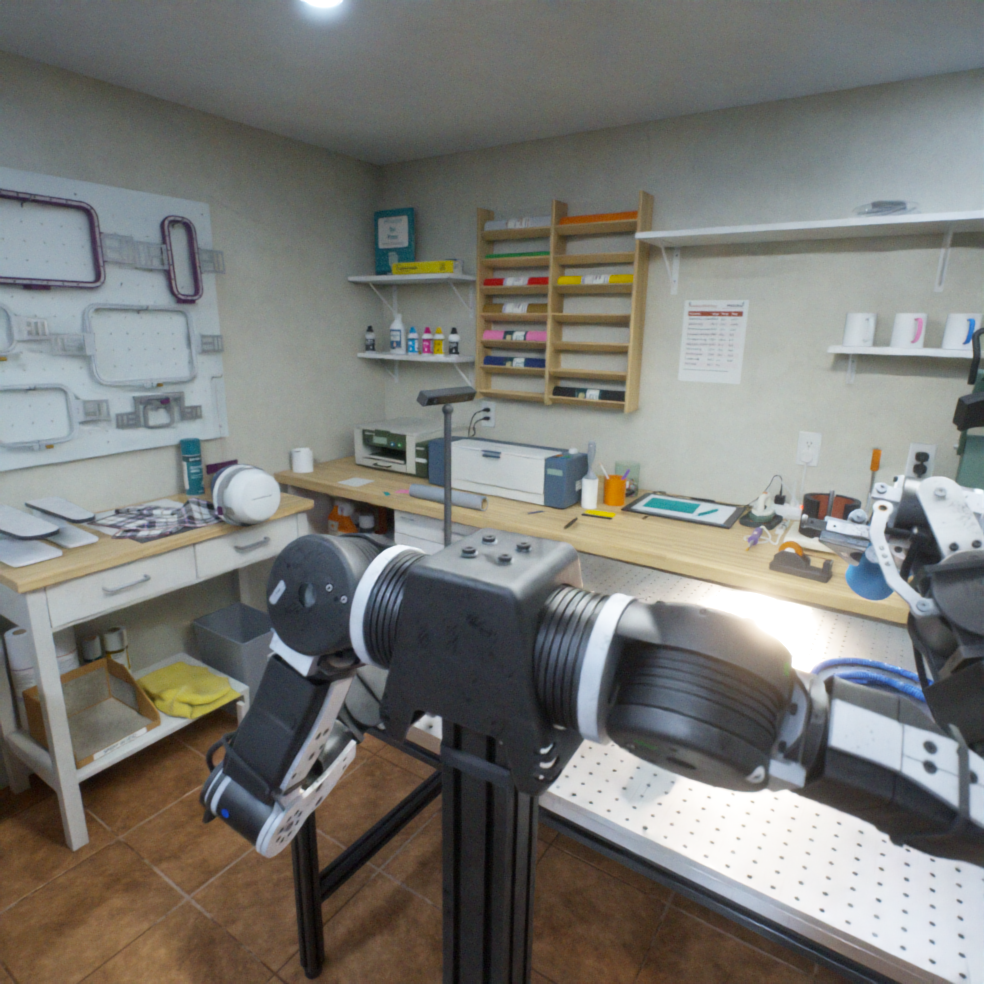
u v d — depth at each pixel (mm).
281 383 2570
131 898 1557
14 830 1757
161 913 1519
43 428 1852
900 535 470
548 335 2409
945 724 379
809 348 2027
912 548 466
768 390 2120
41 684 1567
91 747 1788
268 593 538
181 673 2162
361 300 2868
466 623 428
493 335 2576
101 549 1688
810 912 679
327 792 620
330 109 2099
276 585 535
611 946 1458
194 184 2145
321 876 1376
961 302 1789
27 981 1354
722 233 1873
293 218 2498
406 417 2912
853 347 1823
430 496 2178
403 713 476
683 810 822
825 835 784
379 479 2496
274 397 2551
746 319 2114
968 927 663
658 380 2323
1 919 1493
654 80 1806
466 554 459
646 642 407
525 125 2236
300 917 1339
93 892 1571
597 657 398
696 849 761
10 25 1517
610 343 2291
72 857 1673
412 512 2190
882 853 759
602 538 1843
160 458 2192
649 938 1479
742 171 2033
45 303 1808
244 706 2112
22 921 1490
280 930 1483
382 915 1526
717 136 2053
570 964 1415
